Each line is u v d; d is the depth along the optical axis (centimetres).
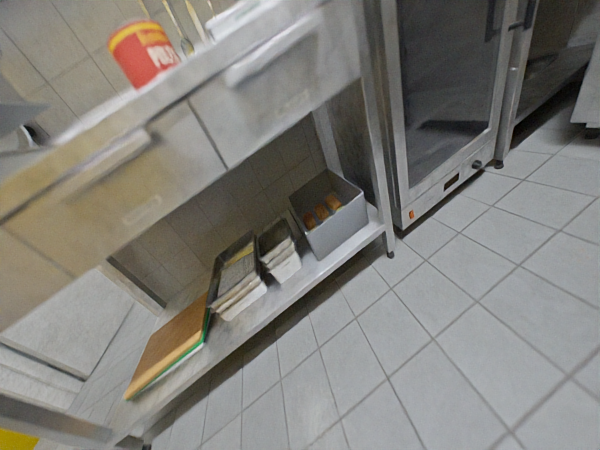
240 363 85.7
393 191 78.3
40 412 56.6
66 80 72.3
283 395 68.5
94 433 65.1
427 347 58.0
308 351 74.6
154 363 77.5
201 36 78.3
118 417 72.4
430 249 79.3
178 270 114.9
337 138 110.1
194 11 75.0
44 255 39.9
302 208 110.3
